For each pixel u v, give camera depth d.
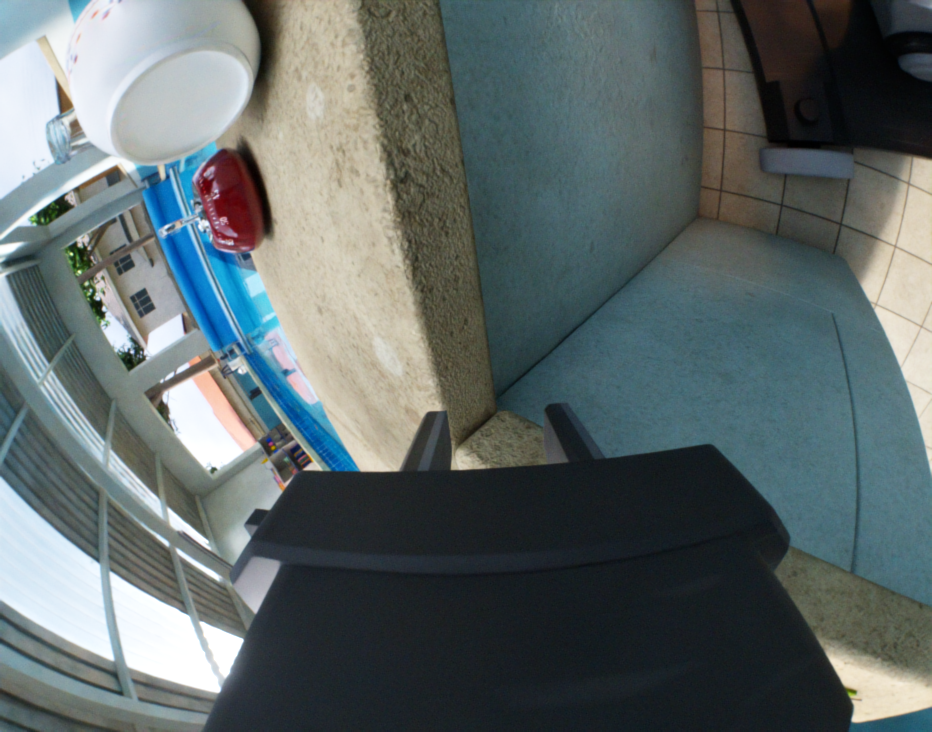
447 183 0.128
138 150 0.087
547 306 0.272
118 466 2.876
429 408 0.180
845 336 0.255
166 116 0.084
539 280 0.250
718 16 0.333
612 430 0.219
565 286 0.283
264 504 5.237
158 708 0.737
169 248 2.755
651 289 0.375
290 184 0.153
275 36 0.089
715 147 0.548
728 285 0.369
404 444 0.252
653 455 0.063
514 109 0.166
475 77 0.138
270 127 0.136
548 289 0.264
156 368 4.143
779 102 0.295
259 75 0.115
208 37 0.063
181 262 2.939
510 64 0.148
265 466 5.558
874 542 0.099
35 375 1.678
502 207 0.192
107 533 1.898
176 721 0.768
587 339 0.306
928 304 0.308
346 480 0.063
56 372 2.143
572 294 0.298
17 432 1.130
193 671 1.621
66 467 1.721
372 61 0.082
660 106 0.324
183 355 4.474
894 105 0.144
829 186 0.403
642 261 0.425
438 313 0.153
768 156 0.391
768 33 0.228
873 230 0.366
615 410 0.233
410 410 0.201
